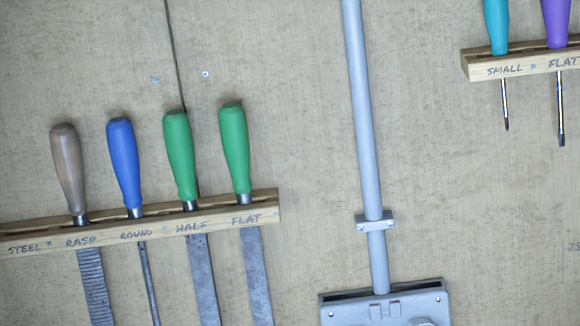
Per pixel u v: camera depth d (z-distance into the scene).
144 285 1.339
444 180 1.330
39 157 1.270
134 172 1.246
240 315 1.365
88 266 1.286
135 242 1.318
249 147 1.257
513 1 1.261
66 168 1.232
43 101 1.248
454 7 1.257
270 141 1.291
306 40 1.253
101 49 1.234
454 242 1.360
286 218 1.326
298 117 1.284
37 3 1.209
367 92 1.260
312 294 1.365
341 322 1.343
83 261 1.284
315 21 1.247
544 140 1.324
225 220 1.264
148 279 1.300
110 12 1.220
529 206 1.353
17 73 1.234
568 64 1.237
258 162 1.298
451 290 1.382
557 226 1.366
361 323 1.346
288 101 1.276
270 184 1.309
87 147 1.271
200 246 1.293
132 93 1.255
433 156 1.317
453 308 1.391
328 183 1.316
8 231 1.273
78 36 1.226
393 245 1.353
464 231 1.356
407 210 1.338
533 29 1.275
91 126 1.263
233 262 1.340
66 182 1.239
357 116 1.268
